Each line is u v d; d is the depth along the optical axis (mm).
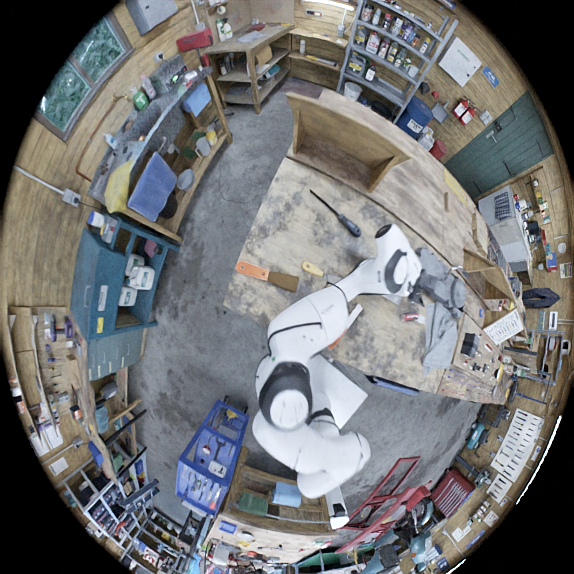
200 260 1491
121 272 820
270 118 1595
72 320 540
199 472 557
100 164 550
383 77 1131
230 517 567
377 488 1354
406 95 1171
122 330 929
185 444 1368
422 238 659
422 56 474
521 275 1234
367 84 1144
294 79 1656
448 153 1438
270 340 337
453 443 1424
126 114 550
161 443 1346
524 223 717
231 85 1458
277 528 588
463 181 1580
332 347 602
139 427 1340
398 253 399
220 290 1482
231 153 1557
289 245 627
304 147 652
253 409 1430
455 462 1373
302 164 663
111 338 866
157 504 1180
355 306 621
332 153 654
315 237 631
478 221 629
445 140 1311
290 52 1223
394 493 1364
